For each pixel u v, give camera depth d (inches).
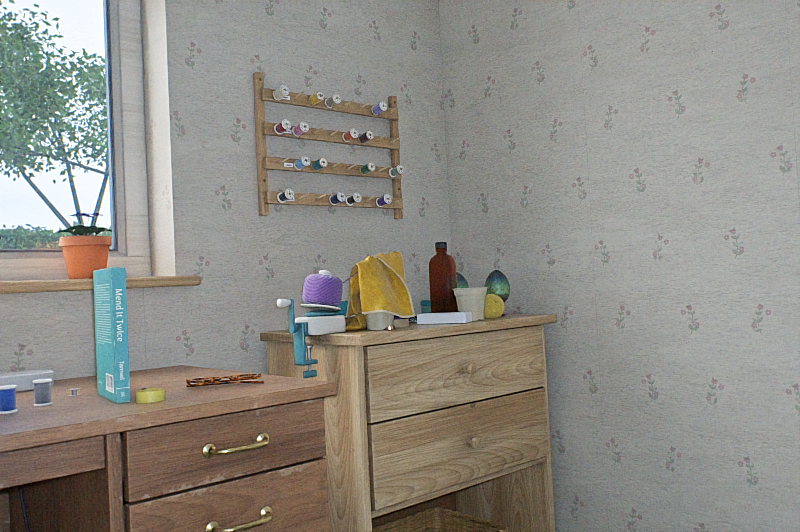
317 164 77.59
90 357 63.35
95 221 66.99
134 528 41.50
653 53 73.06
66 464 40.20
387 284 66.95
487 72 89.18
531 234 84.62
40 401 46.05
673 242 71.81
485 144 89.59
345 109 82.08
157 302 67.64
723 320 68.27
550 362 82.91
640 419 74.72
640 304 74.54
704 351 69.66
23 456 38.78
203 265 70.94
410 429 66.25
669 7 71.73
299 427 49.28
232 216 73.34
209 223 71.62
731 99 67.40
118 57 72.32
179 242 69.42
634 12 74.52
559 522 82.30
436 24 94.65
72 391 50.10
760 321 65.79
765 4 65.03
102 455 41.51
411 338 65.63
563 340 81.56
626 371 75.82
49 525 49.38
